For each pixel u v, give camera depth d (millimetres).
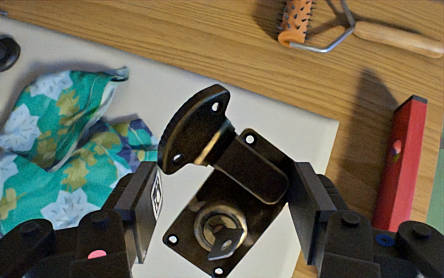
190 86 427
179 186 382
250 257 351
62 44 465
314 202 91
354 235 75
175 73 435
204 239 125
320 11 461
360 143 389
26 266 67
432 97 405
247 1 474
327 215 88
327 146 389
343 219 79
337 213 84
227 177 128
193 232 131
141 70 440
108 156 377
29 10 498
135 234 91
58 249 76
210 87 114
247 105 413
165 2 482
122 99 426
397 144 366
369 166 379
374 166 378
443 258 65
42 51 464
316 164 382
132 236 90
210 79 429
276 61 435
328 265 59
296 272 343
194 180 384
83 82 408
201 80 429
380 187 365
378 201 356
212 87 113
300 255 349
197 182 383
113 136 375
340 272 57
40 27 481
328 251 70
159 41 456
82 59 453
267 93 419
